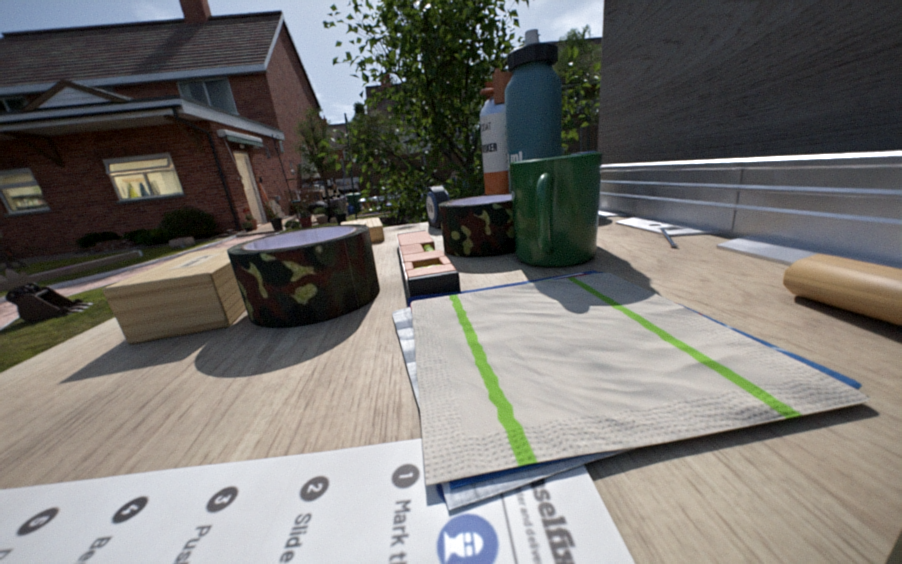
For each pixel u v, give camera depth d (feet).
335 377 0.574
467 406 0.443
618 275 0.890
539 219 0.848
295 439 0.444
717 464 0.343
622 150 1.953
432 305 0.793
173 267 0.897
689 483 0.327
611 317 0.637
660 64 1.588
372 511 0.331
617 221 1.513
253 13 47.115
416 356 0.581
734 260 0.901
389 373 0.568
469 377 0.508
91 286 15.598
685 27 1.427
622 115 1.910
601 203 1.868
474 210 1.163
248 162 32.585
